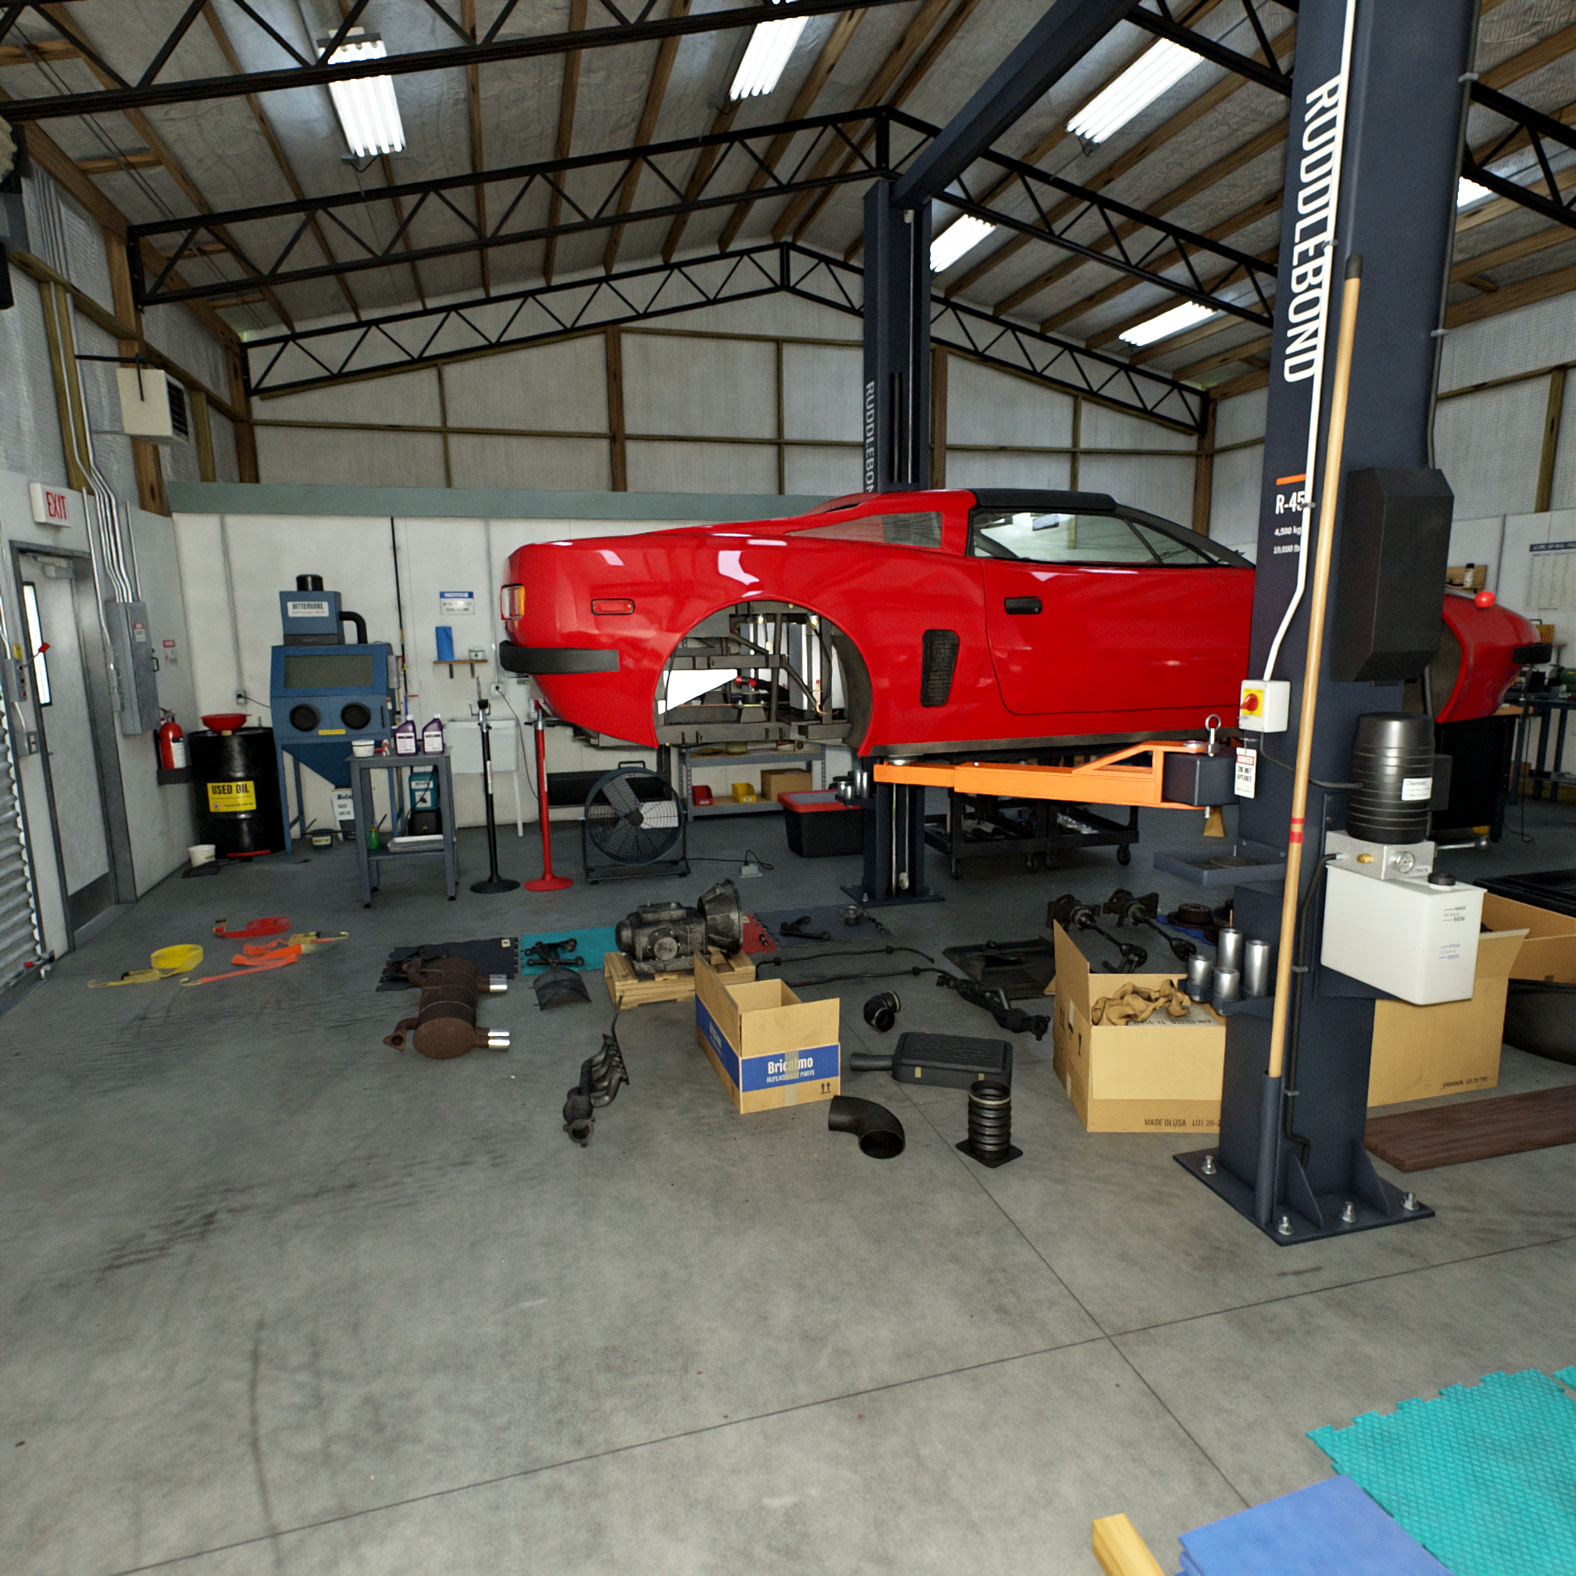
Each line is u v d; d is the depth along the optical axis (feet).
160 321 24.626
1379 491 7.750
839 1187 9.520
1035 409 38.441
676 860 21.878
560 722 24.794
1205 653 11.063
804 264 35.275
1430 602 7.968
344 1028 13.419
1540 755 27.577
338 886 20.570
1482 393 29.441
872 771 18.531
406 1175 9.859
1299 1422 6.771
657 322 34.293
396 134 20.025
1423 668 8.182
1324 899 8.655
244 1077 12.046
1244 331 34.741
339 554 24.446
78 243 20.222
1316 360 7.983
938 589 10.243
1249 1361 7.305
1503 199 24.639
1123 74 22.211
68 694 18.013
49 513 16.702
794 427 36.127
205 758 22.728
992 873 20.791
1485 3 18.761
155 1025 13.656
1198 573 11.175
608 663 9.474
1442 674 12.554
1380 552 7.768
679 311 34.176
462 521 25.063
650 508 26.101
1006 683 10.509
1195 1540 5.615
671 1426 6.780
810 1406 6.928
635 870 21.469
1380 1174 9.664
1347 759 8.512
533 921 17.978
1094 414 39.176
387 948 16.641
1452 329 30.267
